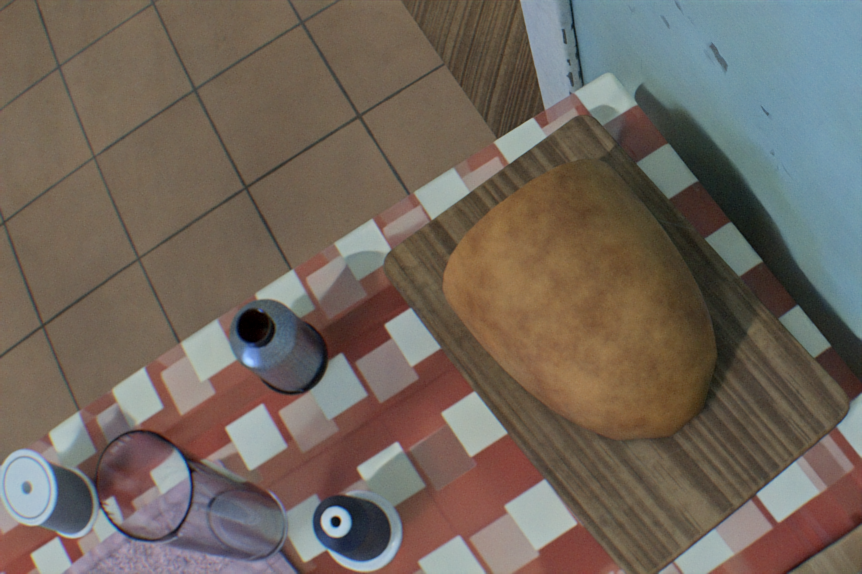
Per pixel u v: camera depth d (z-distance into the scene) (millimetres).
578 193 617
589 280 593
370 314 710
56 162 1527
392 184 1537
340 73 1612
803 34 517
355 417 1388
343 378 663
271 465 1351
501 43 1637
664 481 627
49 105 1570
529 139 740
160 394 1382
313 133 1567
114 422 664
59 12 1647
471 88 1606
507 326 597
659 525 615
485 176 757
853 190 573
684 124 768
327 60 1621
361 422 1386
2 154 1527
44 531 622
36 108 1566
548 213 605
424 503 1344
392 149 1561
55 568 587
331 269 722
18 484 553
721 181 769
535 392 622
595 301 590
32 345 1395
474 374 651
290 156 1550
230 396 679
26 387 1365
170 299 1444
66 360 1390
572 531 1338
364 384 776
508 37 1642
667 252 629
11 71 1594
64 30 1631
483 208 698
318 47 1630
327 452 1365
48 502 551
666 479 628
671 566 647
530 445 633
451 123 1582
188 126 1564
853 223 599
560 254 596
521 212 605
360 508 581
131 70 1603
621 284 596
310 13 1656
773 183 676
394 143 1565
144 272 1459
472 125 1582
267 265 1475
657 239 631
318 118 1578
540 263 593
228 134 1561
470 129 1579
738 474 630
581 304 588
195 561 598
